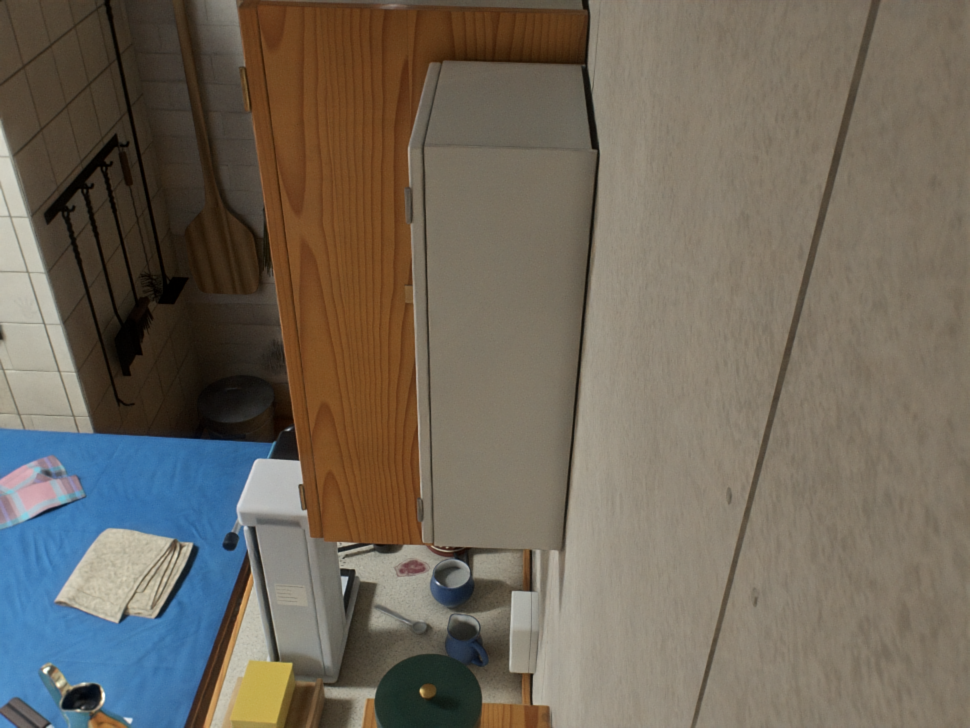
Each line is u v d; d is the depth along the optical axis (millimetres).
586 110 763
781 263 223
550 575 1180
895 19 161
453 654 1662
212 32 2755
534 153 701
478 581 1844
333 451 1156
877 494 161
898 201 157
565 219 732
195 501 2144
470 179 715
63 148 2369
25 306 2371
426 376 829
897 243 157
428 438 872
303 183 944
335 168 933
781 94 228
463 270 763
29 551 2016
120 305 2757
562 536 941
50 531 2063
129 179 2692
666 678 354
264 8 843
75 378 2503
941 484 138
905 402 151
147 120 2906
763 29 247
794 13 219
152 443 2300
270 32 856
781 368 221
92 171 2525
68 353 2455
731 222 275
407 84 880
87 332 2541
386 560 1883
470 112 754
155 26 2749
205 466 2238
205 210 3042
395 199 951
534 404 842
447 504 920
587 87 846
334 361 1074
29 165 2205
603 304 637
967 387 131
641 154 473
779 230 226
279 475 1456
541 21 842
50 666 1497
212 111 2899
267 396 3287
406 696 919
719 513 278
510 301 779
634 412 467
